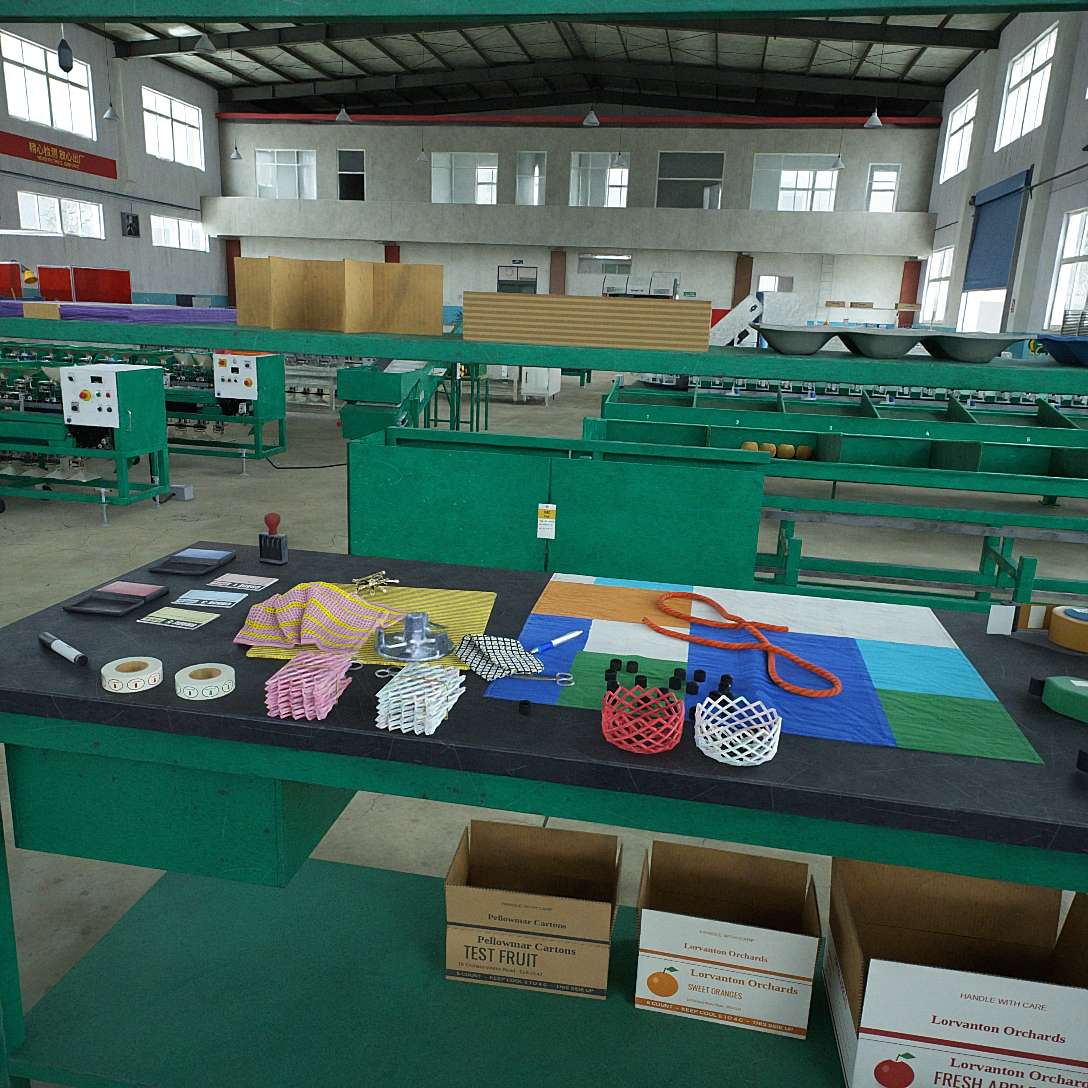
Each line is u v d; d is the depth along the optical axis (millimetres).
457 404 9115
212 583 1766
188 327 1110
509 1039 1584
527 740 1189
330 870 2025
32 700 1281
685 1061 1554
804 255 31310
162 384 5752
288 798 1378
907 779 1132
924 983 1419
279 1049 1545
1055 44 18738
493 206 31328
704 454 3656
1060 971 1659
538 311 1065
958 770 1160
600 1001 1678
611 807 1204
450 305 33951
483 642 1471
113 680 1279
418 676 1245
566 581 1878
